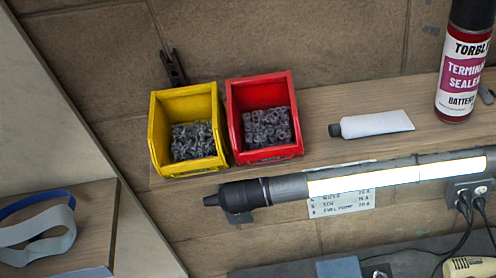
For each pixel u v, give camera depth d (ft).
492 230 4.429
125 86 2.409
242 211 2.477
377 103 2.544
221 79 2.510
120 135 2.687
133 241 3.500
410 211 4.065
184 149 2.268
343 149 2.370
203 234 3.736
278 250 4.181
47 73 2.172
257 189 2.427
